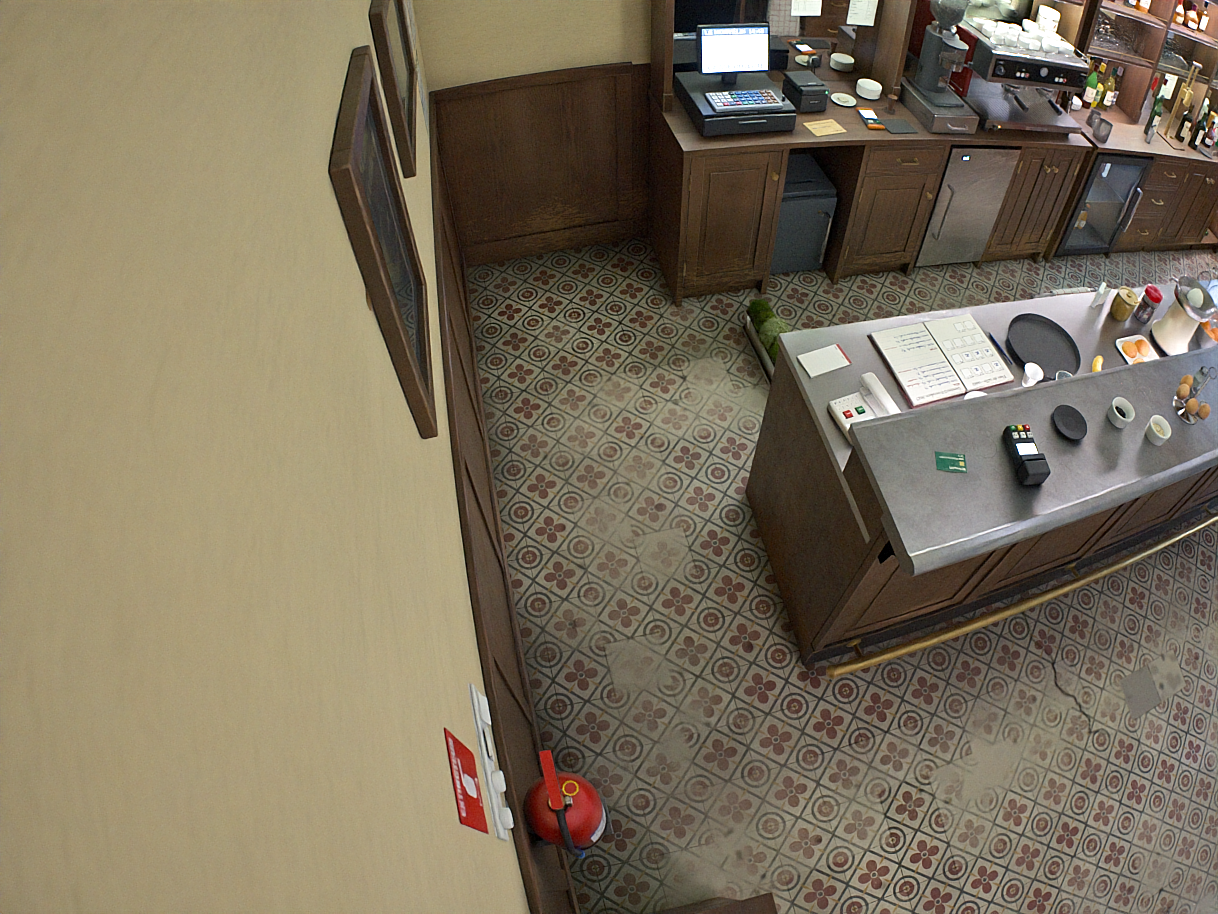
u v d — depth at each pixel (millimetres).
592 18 2709
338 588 624
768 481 2593
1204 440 1719
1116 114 3296
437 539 1279
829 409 2019
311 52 763
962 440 1730
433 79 2782
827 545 2117
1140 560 2674
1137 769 2141
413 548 1035
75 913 151
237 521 427
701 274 3376
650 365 3307
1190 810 1983
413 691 819
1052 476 1663
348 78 979
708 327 3436
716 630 2607
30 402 215
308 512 584
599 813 1355
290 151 659
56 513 225
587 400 3200
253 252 528
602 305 3524
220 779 309
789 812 2215
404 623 864
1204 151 3205
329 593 594
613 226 3698
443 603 1192
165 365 352
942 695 2420
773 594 2681
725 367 3297
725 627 2613
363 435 852
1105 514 2180
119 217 301
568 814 1307
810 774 2288
